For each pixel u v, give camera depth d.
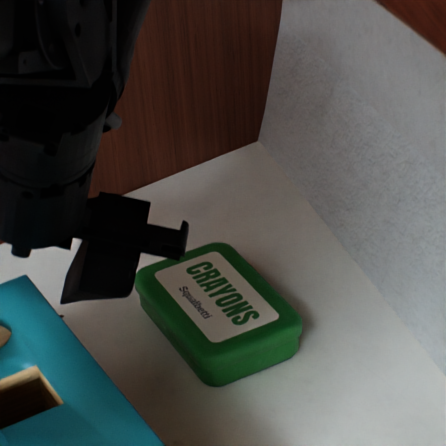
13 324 0.633
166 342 0.790
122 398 0.577
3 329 0.675
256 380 0.751
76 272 0.637
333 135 0.885
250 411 0.727
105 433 0.556
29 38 0.443
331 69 0.884
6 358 0.609
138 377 0.761
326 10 0.882
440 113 0.738
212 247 0.826
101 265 0.615
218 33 0.936
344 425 0.710
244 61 0.966
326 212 0.898
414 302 0.779
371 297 0.817
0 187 0.545
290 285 0.835
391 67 0.794
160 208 0.932
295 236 0.887
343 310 0.807
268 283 0.789
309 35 0.916
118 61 0.525
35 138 0.495
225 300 0.774
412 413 0.714
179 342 0.754
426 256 0.764
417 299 0.775
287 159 0.962
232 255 0.817
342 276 0.840
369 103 0.831
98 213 0.608
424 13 0.401
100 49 0.488
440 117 0.739
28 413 0.717
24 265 0.877
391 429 0.704
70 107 0.507
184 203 0.936
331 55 0.882
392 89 0.796
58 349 0.613
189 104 0.953
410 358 0.759
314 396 0.734
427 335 0.763
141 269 0.811
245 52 0.962
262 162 0.983
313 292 0.826
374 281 0.828
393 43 0.788
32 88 0.508
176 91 0.939
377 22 0.806
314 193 0.917
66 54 0.471
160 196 0.947
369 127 0.832
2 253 0.893
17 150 0.512
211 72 0.951
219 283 0.790
